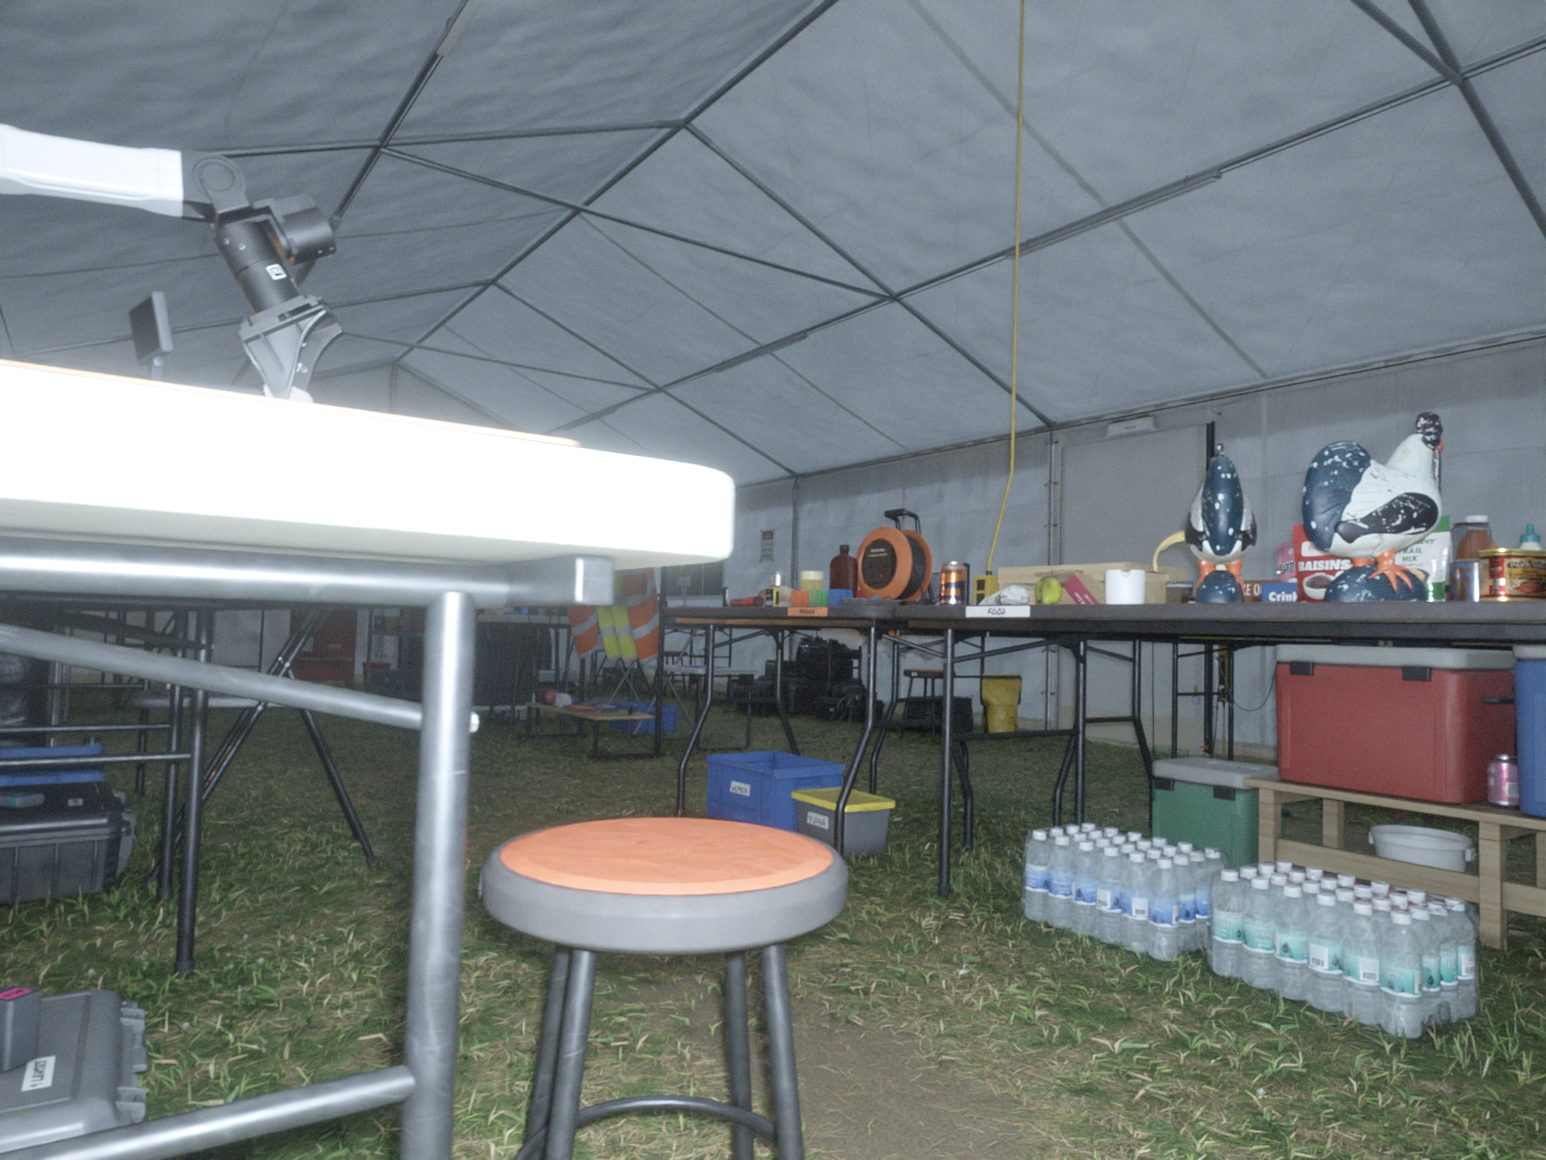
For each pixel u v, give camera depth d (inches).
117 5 110.27
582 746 211.73
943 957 79.03
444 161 190.77
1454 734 90.60
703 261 251.81
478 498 16.32
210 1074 54.21
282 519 14.78
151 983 66.51
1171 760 119.30
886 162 195.65
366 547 19.65
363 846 101.75
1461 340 188.81
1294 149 161.27
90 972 66.98
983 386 263.96
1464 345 186.81
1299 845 100.63
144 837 112.82
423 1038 21.27
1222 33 146.19
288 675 98.85
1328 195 167.13
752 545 386.78
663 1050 59.94
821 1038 62.44
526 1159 35.24
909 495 313.09
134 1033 48.37
